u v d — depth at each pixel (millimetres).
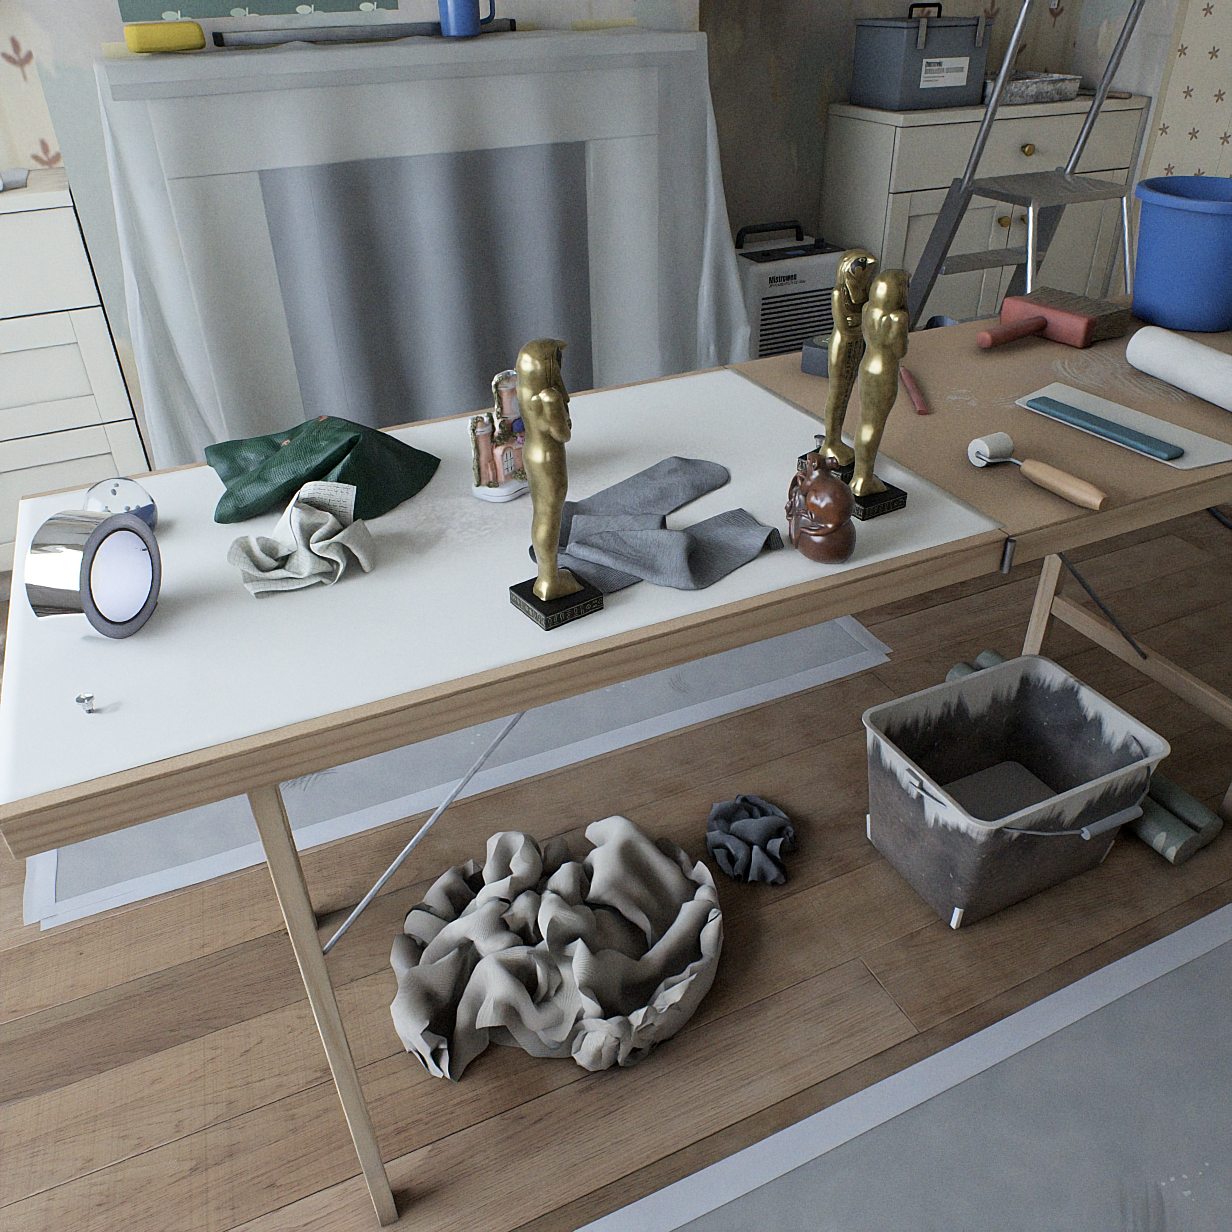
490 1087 1293
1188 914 1502
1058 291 1540
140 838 1673
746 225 2997
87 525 800
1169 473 1087
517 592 871
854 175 2883
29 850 690
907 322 912
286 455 1021
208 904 1557
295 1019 1381
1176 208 1408
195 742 733
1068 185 2293
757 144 2884
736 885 1571
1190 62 2848
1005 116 2783
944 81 2725
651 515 980
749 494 1060
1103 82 2277
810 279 2686
